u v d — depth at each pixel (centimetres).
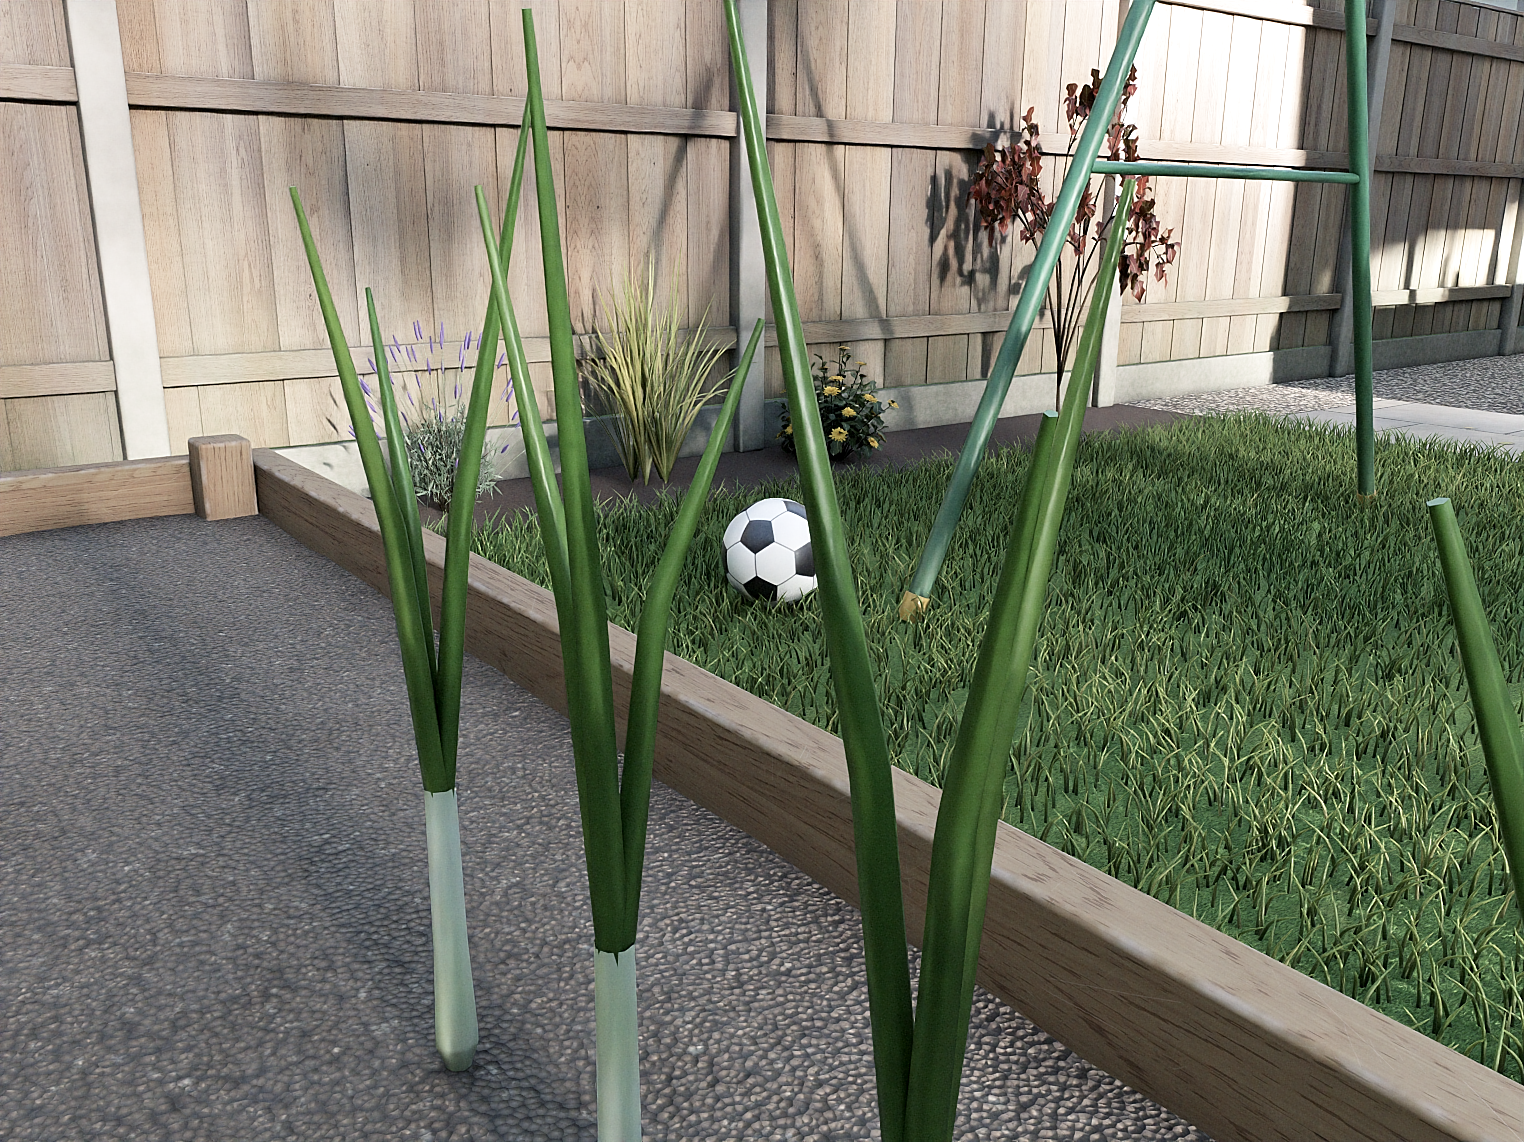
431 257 341.5
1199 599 240.3
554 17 347.6
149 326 298.4
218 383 316.1
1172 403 531.7
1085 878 47.2
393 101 322.8
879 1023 22.9
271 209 314.4
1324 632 238.3
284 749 71.4
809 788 56.7
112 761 69.5
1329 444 407.2
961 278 462.8
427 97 327.7
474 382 38.1
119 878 56.9
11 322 286.5
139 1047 45.7
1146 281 527.2
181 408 312.7
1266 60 541.4
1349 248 606.3
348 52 316.9
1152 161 512.3
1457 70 636.7
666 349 357.3
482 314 354.5
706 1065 44.7
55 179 285.9
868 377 446.4
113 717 75.4
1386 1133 36.2
